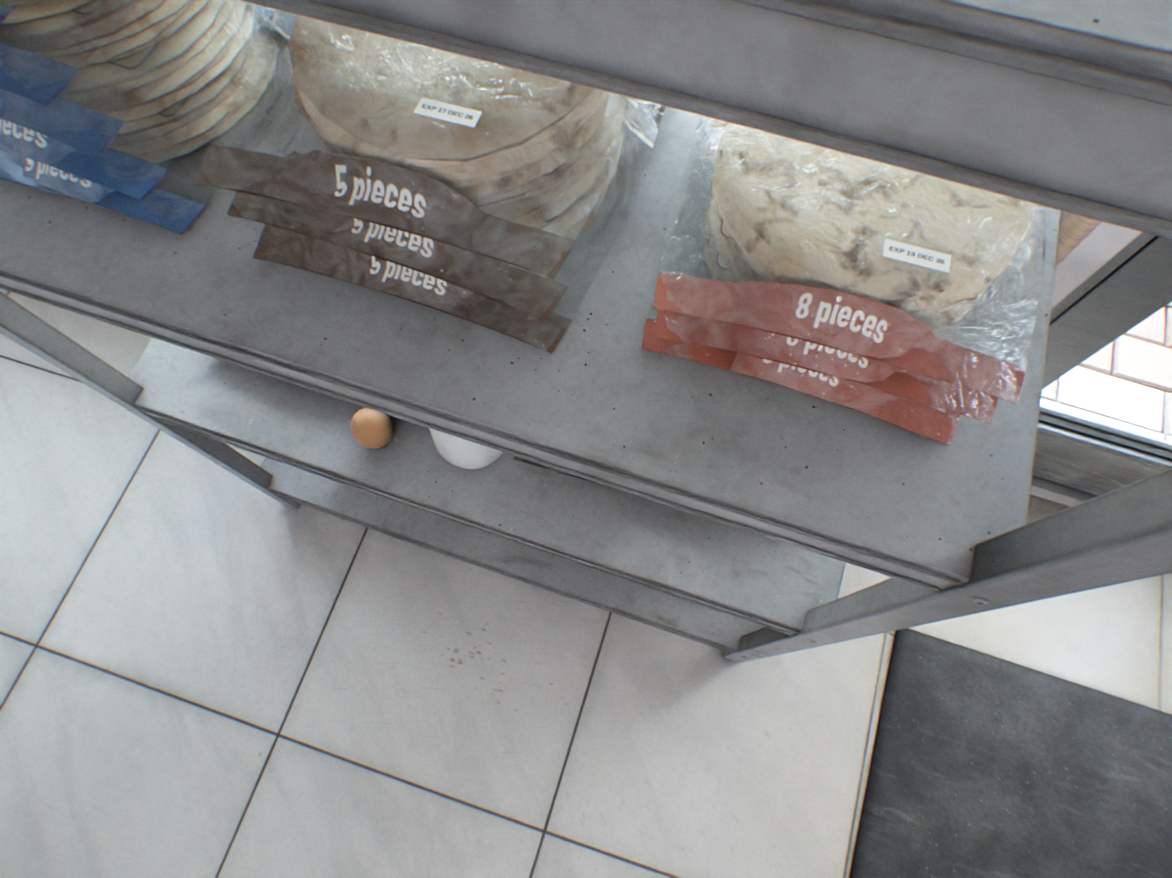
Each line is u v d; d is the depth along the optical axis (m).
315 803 1.048
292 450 0.752
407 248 0.396
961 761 1.064
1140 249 0.714
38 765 1.065
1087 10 0.113
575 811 1.045
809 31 0.124
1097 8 0.113
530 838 1.032
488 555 1.053
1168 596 1.160
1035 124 0.126
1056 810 1.040
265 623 1.142
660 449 0.404
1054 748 1.071
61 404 1.281
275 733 1.082
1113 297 0.782
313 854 1.023
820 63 0.129
